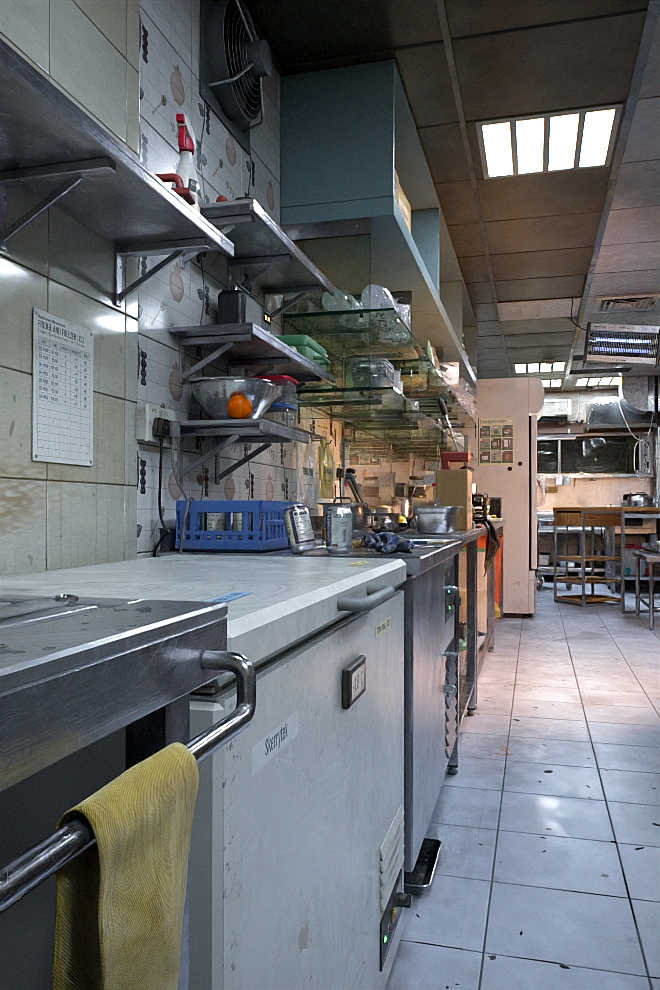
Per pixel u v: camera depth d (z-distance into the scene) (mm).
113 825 383
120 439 1822
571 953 1677
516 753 3053
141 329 1920
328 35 2723
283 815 891
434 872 2050
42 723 408
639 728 3407
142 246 1778
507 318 6703
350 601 1106
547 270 5383
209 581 1162
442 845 2215
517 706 3783
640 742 3201
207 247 1747
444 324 4531
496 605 5843
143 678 513
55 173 1368
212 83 2296
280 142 2970
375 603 1125
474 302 6226
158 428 1895
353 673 1180
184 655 573
